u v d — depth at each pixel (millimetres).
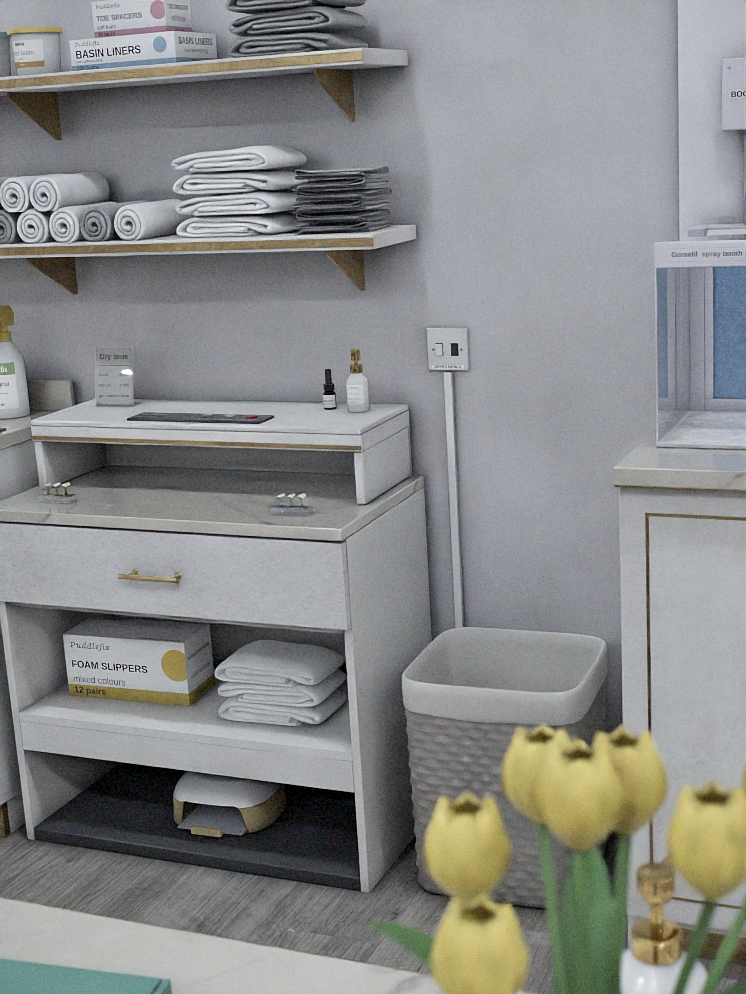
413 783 2821
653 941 941
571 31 2731
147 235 2945
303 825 3105
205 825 3110
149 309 3225
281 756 2873
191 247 2877
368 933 2731
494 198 2865
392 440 2946
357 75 2911
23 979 1169
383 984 1175
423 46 2845
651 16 2670
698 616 2365
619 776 645
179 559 2830
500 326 2925
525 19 2758
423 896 2850
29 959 1241
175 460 3253
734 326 2631
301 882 2931
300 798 3232
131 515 2862
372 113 2918
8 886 2984
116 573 2896
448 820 630
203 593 2828
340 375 3086
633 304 2811
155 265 3192
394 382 3043
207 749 2938
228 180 2855
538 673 2992
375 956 2654
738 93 2552
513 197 2850
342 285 3034
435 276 2951
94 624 3203
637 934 949
